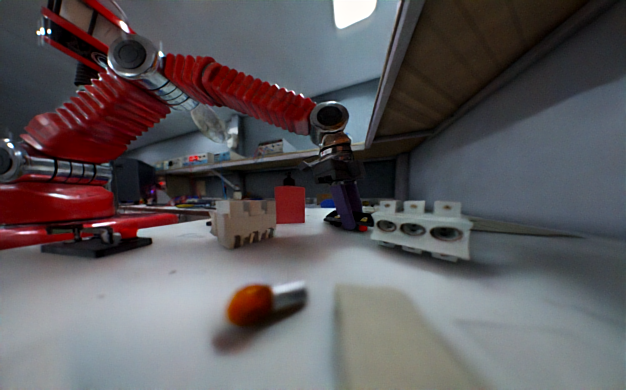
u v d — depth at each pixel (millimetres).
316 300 82
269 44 851
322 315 72
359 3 668
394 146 865
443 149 610
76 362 51
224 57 930
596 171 227
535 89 306
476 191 445
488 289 92
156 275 109
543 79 293
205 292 89
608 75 219
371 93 1112
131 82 251
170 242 189
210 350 55
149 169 1607
